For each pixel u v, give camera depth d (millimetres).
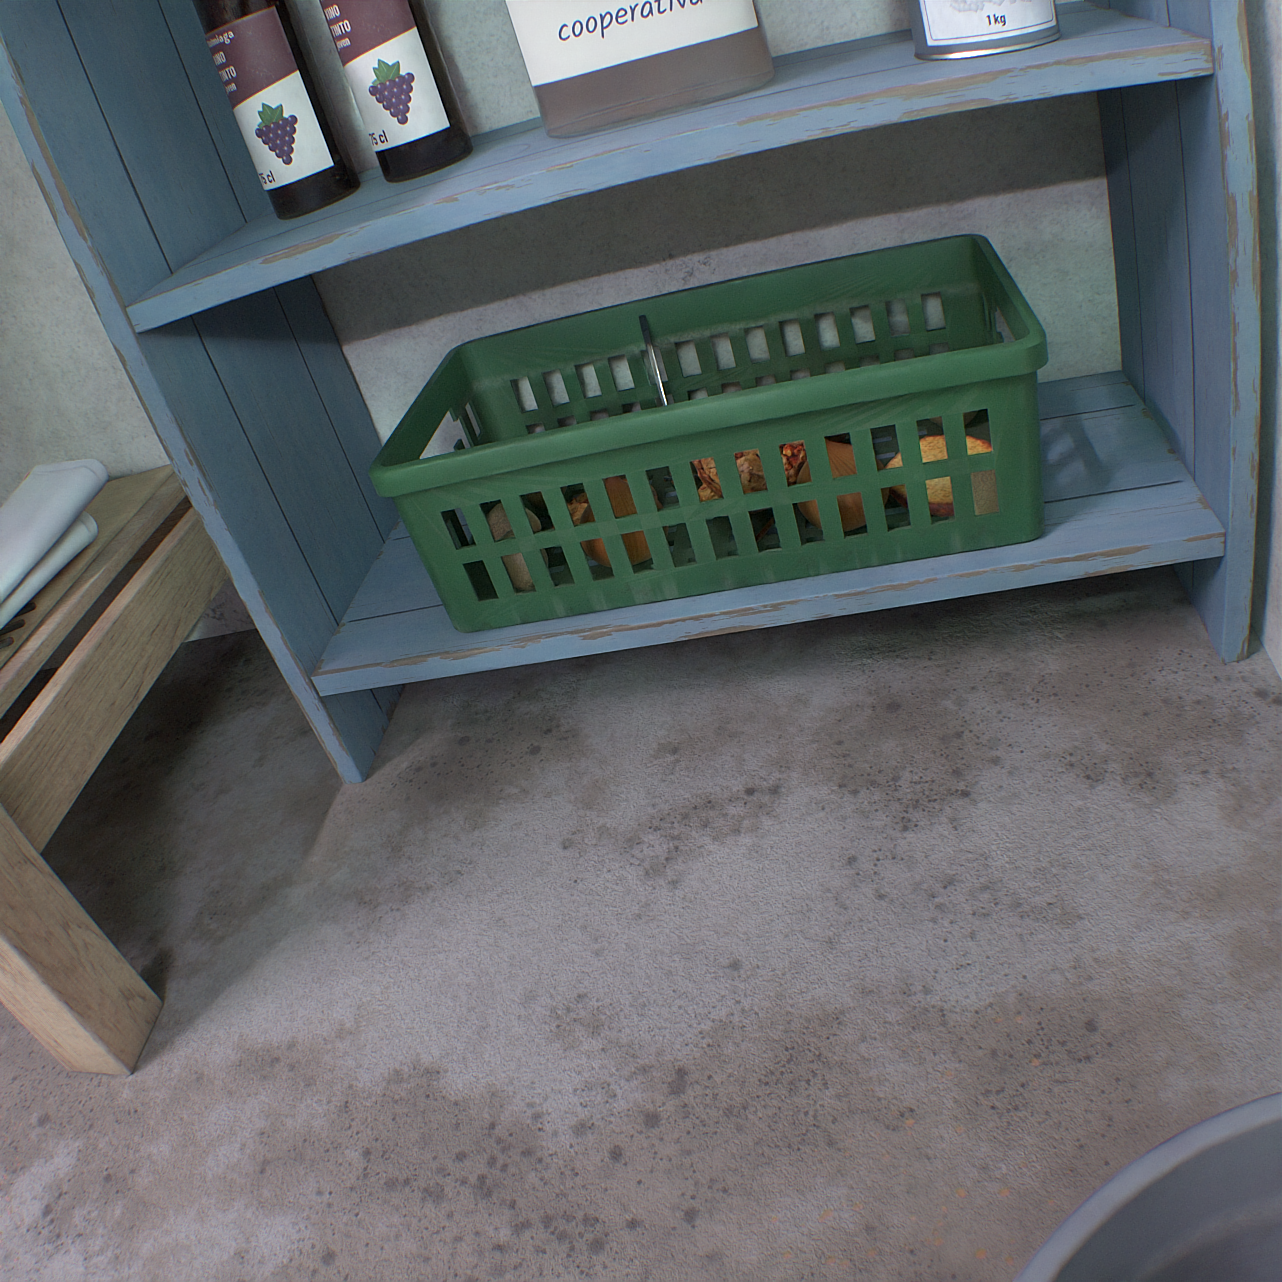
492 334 1008
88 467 909
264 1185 630
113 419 1109
